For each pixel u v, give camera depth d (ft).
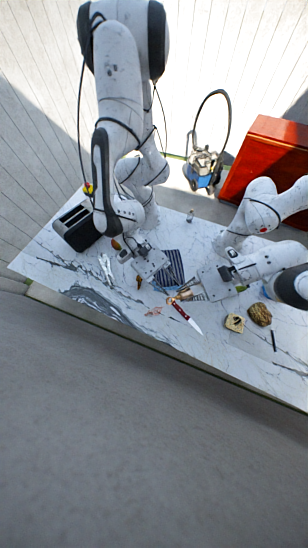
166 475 0.751
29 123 3.786
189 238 2.970
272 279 1.250
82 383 1.262
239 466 1.020
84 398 1.084
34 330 2.082
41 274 2.660
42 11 3.366
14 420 0.724
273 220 1.610
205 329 2.273
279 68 4.674
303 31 4.059
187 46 4.908
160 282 2.487
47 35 3.577
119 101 1.003
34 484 0.527
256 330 2.265
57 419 0.823
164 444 0.950
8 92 3.264
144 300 2.460
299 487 1.048
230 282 1.424
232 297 2.476
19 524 0.431
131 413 1.125
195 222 3.138
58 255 2.820
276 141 4.235
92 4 0.977
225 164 7.567
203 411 1.649
